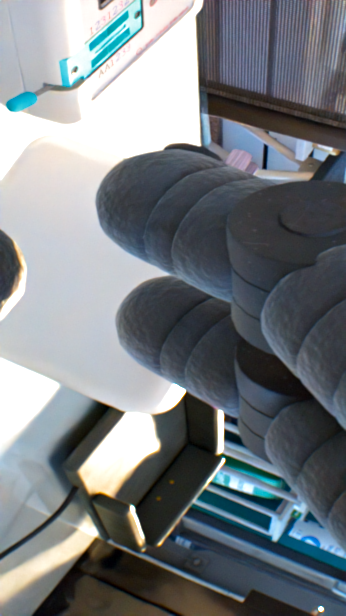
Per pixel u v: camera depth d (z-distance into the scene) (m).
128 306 0.179
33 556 0.639
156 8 0.308
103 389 0.306
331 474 0.142
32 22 0.267
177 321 0.172
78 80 0.292
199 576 4.904
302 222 0.143
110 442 0.574
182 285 0.178
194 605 0.736
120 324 0.179
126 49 0.304
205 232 0.149
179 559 4.966
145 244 0.157
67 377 0.310
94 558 0.763
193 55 0.449
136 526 0.637
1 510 0.538
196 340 0.169
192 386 0.169
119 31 0.296
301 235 0.141
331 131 0.779
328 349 0.127
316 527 3.775
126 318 0.178
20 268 0.174
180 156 0.163
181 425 0.707
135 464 0.653
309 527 3.773
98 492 0.610
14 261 0.173
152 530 0.708
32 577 0.664
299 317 0.132
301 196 0.150
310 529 3.768
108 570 0.756
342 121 0.775
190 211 0.152
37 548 0.637
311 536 3.755
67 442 0.575
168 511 0.717
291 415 0.152
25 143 0.361
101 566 0.759
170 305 0.174
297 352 0.133
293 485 0.151
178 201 0.154
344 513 0.138
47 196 0.334
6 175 0.341
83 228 0.328
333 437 0.146
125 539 0.672
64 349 0.313
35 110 0.300
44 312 0.319
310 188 0.151
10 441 0.496
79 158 0.337
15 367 0.454
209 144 2.637
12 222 0.333
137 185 0.159
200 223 0.150
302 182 0.153
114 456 0.598
